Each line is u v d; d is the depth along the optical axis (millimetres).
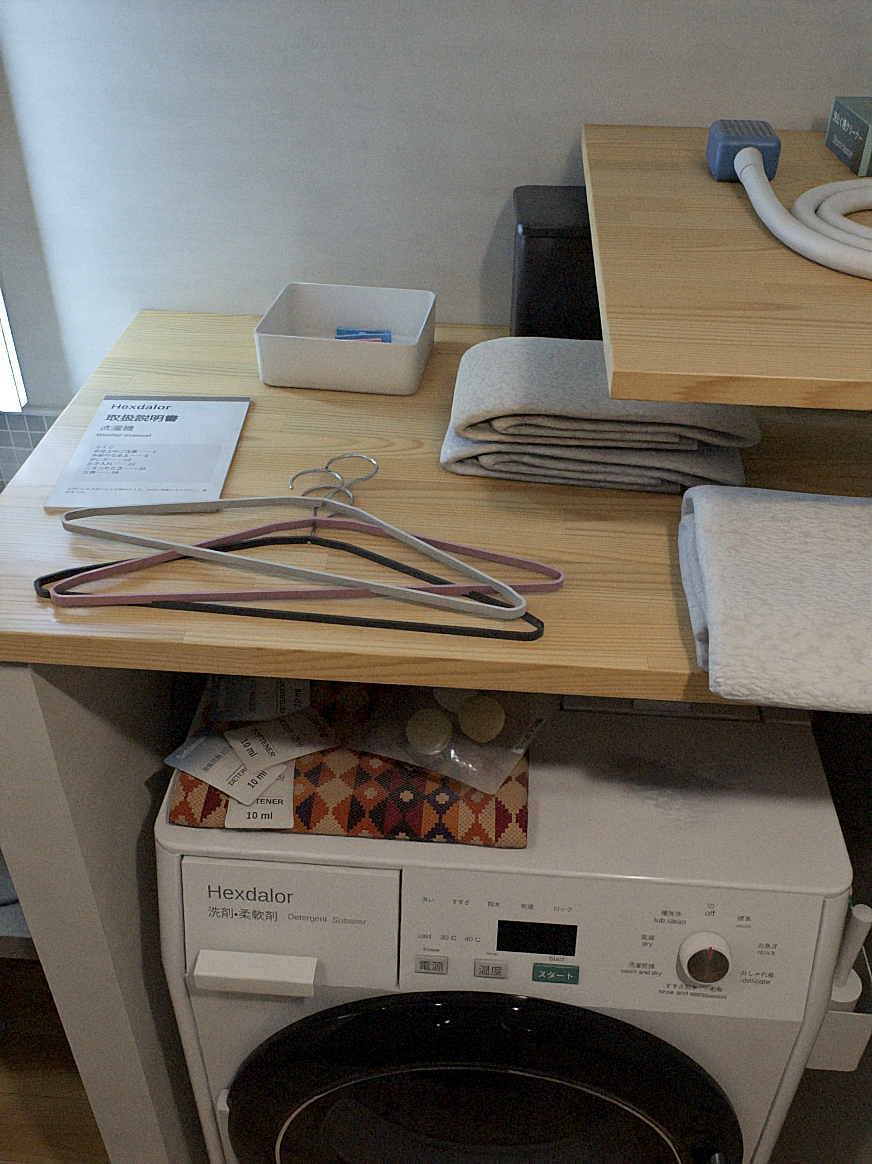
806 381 650
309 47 1106
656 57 1087
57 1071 1878
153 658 805
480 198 1183
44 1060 1894
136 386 1127
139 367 1164
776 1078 1055
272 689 1105
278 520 926
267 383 1125
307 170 1180
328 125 1150
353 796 1008
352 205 1198
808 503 841
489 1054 989
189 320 1266
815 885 954
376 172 1175
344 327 1225
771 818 1015
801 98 1099
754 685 727
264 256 1241
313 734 1065
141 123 1164
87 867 981
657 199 924
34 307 1300
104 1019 1124
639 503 953
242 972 985
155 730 1159
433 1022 987
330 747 1058
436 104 1129
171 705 1163
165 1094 1271
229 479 979
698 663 768
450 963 1002
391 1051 1002
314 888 986
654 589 852
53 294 1288
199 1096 1169
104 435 1034
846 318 721
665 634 807
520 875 967
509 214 1191
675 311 728
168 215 1221
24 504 942
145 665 810
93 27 1111
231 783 1000
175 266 1256
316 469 979
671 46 1080
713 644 742
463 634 802
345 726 1086
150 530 912
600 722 1117
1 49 1130
